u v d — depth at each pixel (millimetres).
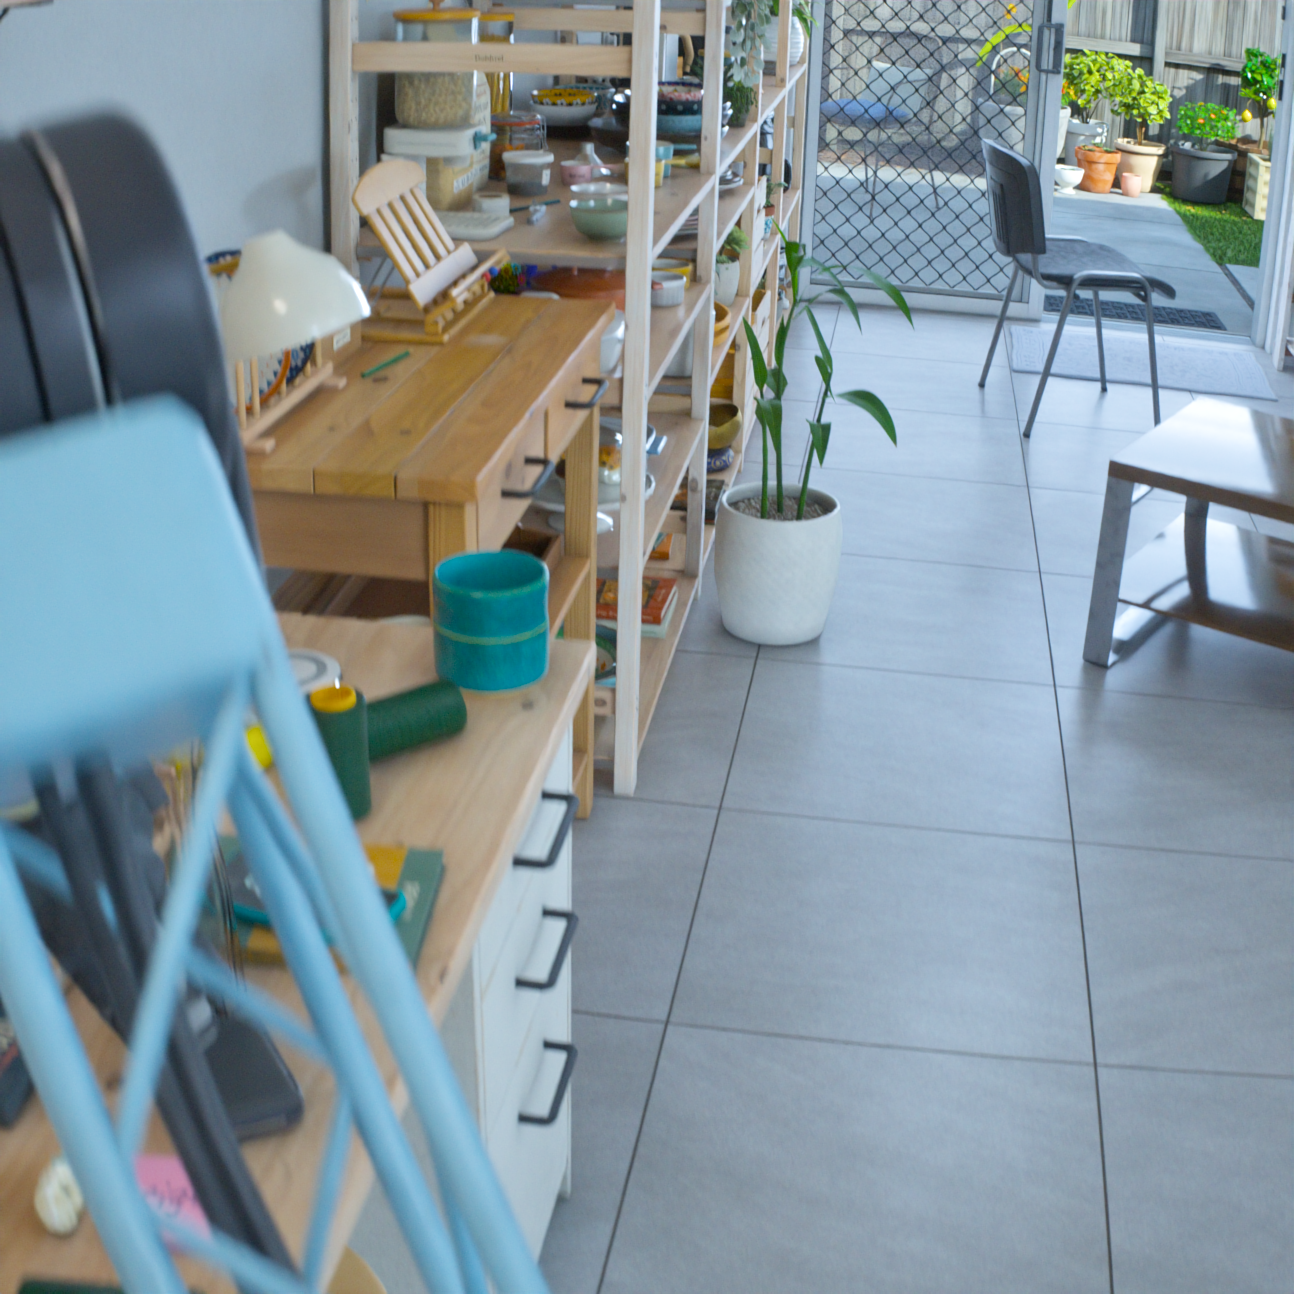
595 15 3166
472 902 1271
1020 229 4618
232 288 1436
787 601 3377
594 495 2581
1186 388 5334
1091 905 2611
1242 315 6414
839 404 4996
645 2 2331
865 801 2893
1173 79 9354
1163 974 2441
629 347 2559
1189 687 3334
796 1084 2207
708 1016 2339
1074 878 2682
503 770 1456
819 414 3311
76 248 362
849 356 5496
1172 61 9272
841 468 4466
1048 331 5906
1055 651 3470
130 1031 367
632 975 2422
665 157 3168
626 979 2412
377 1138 425
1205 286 6866
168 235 370
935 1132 2121
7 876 338
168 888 995
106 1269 899
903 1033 2311
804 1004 2369
